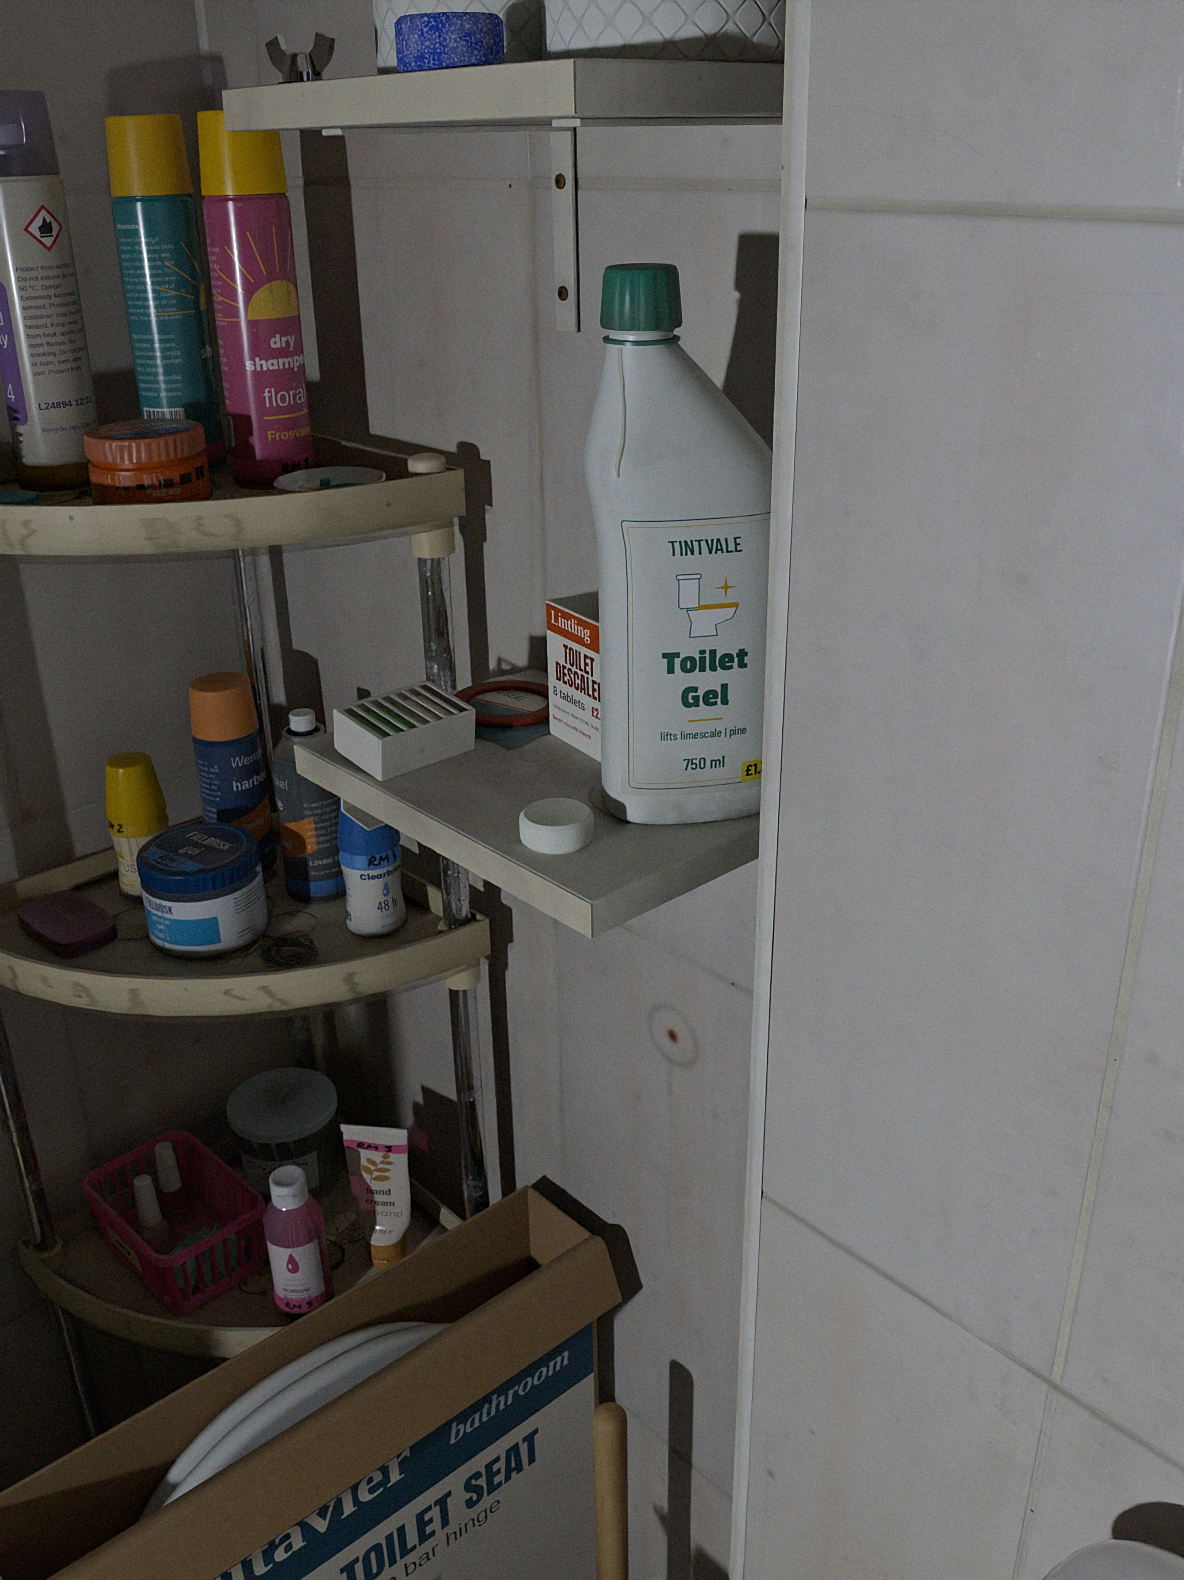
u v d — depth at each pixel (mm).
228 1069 1213
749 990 800
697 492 591
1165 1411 505
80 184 907
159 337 870
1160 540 410
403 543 930
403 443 896
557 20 536
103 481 801
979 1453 588
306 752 749
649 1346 999
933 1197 564
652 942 856
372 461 878
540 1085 1004
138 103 915
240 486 872
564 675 734
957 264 433
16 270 810
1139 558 417
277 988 887
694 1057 857
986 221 421
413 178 810
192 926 923
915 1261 583
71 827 1045
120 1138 1159
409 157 806
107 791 979
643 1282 979
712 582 609
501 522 844
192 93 937
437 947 921
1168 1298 489
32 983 908
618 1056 918
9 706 984
